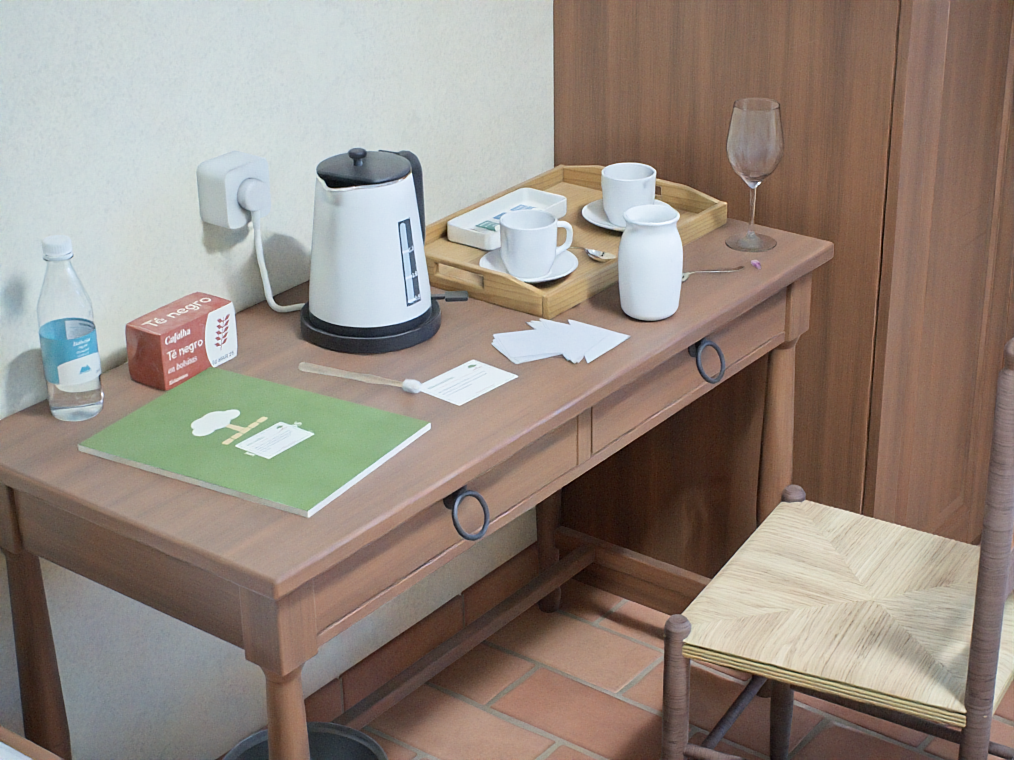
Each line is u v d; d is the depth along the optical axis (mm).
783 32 2710
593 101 2959
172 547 1983
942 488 3117
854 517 2628
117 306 2369
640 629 3204
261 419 2209
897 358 2833
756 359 2680
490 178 2927
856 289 2785
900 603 2439
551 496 3153
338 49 2576
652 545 3208
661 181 2828
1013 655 2323
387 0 2631
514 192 2820
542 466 2298
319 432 2177
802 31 2690
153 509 2035
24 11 2142
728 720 2613
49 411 2255
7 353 2246
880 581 2486
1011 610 2408
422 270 2413
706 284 2581
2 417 2265
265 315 2507
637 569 3094
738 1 2737
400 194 2353
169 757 2663
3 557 2321
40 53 2174
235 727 2764
